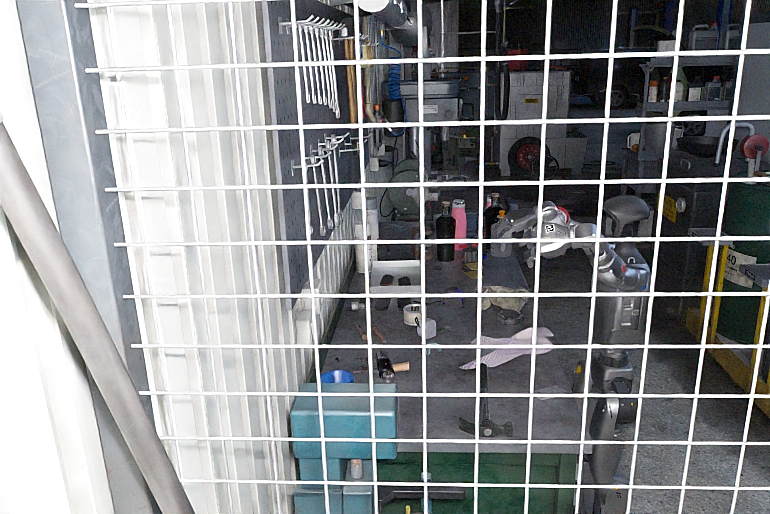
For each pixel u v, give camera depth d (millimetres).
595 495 2142
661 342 3937
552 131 8834
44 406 551
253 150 1221
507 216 2024
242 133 537
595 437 2033
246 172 547
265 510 1281
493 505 1578
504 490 1563
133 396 464
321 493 1067
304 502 1074
